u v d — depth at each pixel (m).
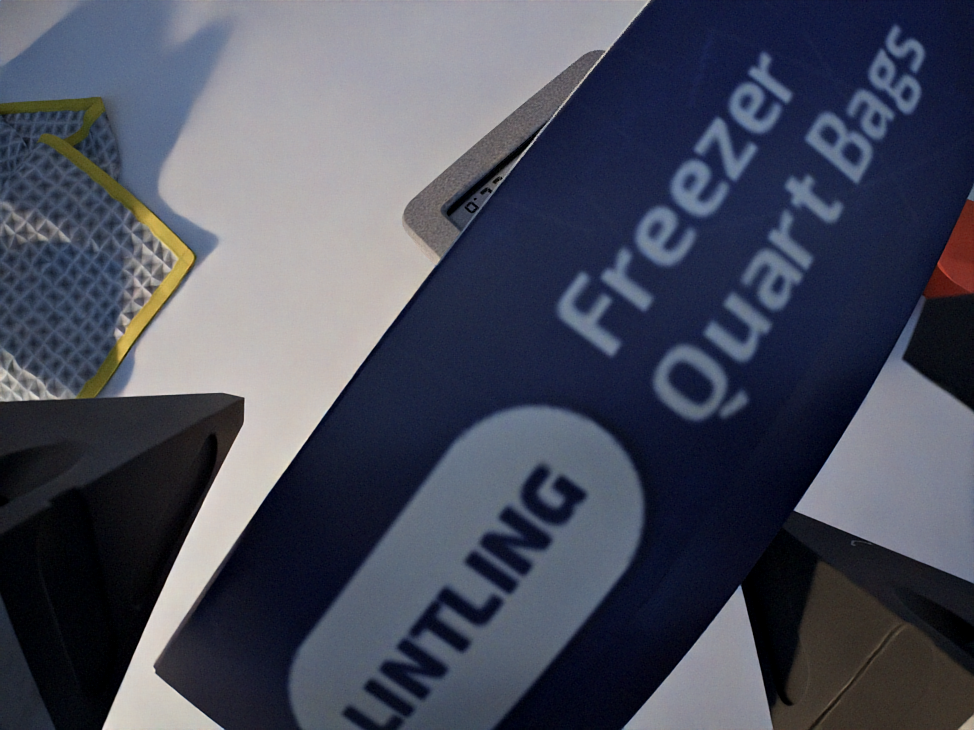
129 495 0.062
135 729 0.294
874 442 0.300
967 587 0.071
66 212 0.283
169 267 0.301
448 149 0.306
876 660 0.061
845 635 0.067
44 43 0.309
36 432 0.061
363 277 0.303
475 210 0.275
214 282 0.303
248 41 0.308
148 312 0.300
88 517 0.054
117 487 0.059
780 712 0.075
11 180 0.265
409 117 0.306
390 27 0.308
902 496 0.299
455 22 0.308
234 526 0.299
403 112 0.306
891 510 0.299
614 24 0.308
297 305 0.303
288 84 0.307
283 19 0.309
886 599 0.064
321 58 0.308
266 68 0.308
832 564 0.075
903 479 0.300
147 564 0.071
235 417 0.098
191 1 0.309
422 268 0.304
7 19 0.310
